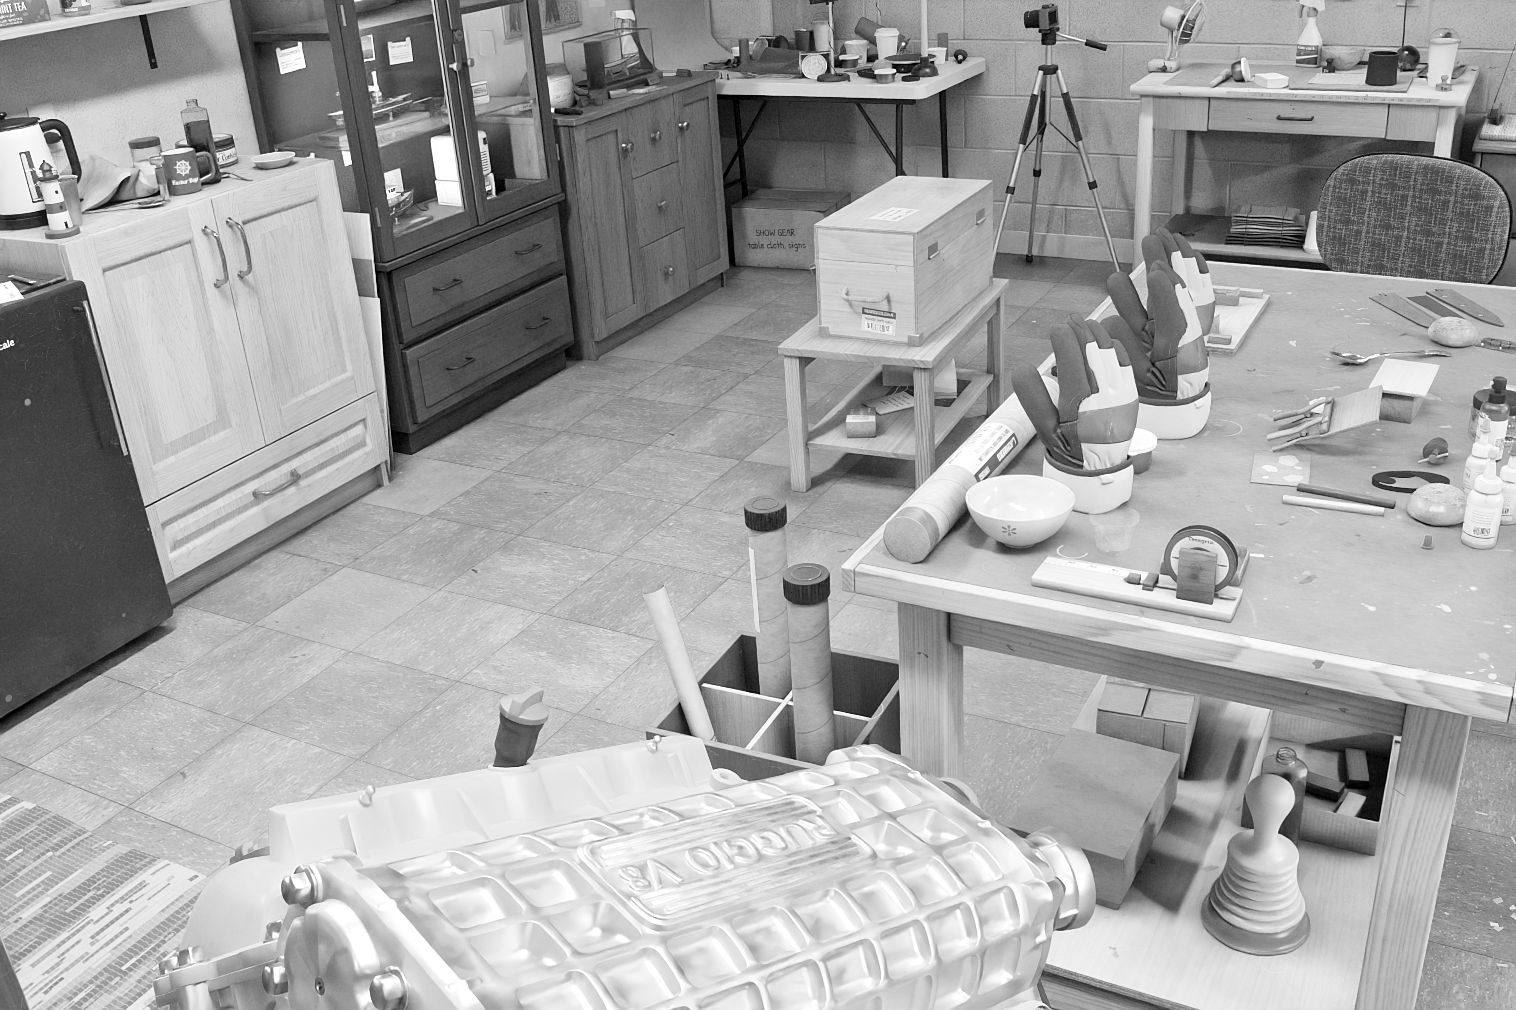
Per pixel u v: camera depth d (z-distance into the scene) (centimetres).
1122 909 195.8
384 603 330.4
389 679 299.6
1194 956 186.7
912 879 134.9
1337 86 425.0
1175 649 152.9
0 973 50.7
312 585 341.0
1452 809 150.1
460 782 142.7
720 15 577.8
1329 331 233.4
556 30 492.5
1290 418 201.7
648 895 115.0
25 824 259.9
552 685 293.4
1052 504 173.9
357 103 364.1
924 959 128.9
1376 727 151.9
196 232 320.3
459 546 354.9
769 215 552.1
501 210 420.6
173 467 325.2
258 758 276.0
